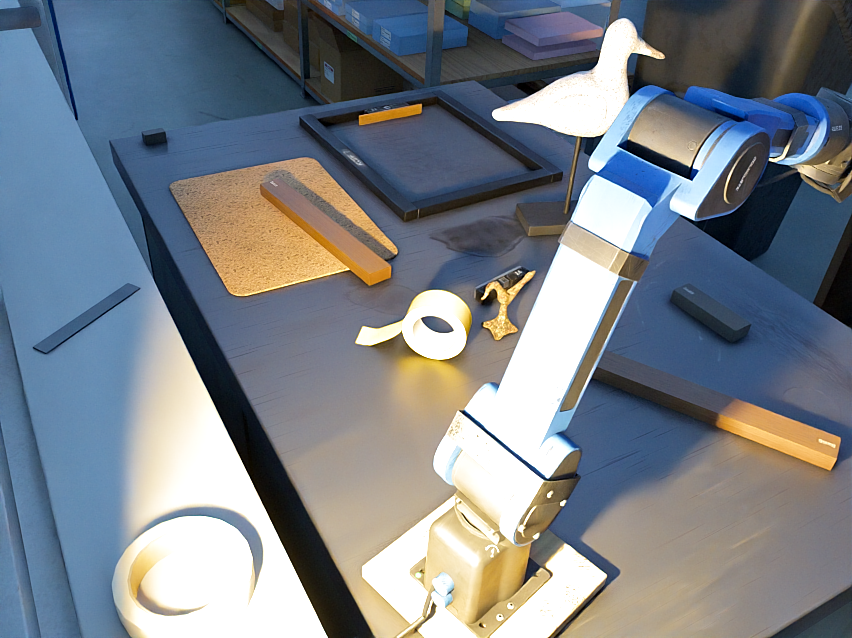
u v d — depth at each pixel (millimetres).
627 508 783
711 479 819
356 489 785
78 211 1039
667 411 897
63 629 600
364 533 744
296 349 950
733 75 2328
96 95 3719
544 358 567
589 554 738
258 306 1014
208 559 630
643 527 766
